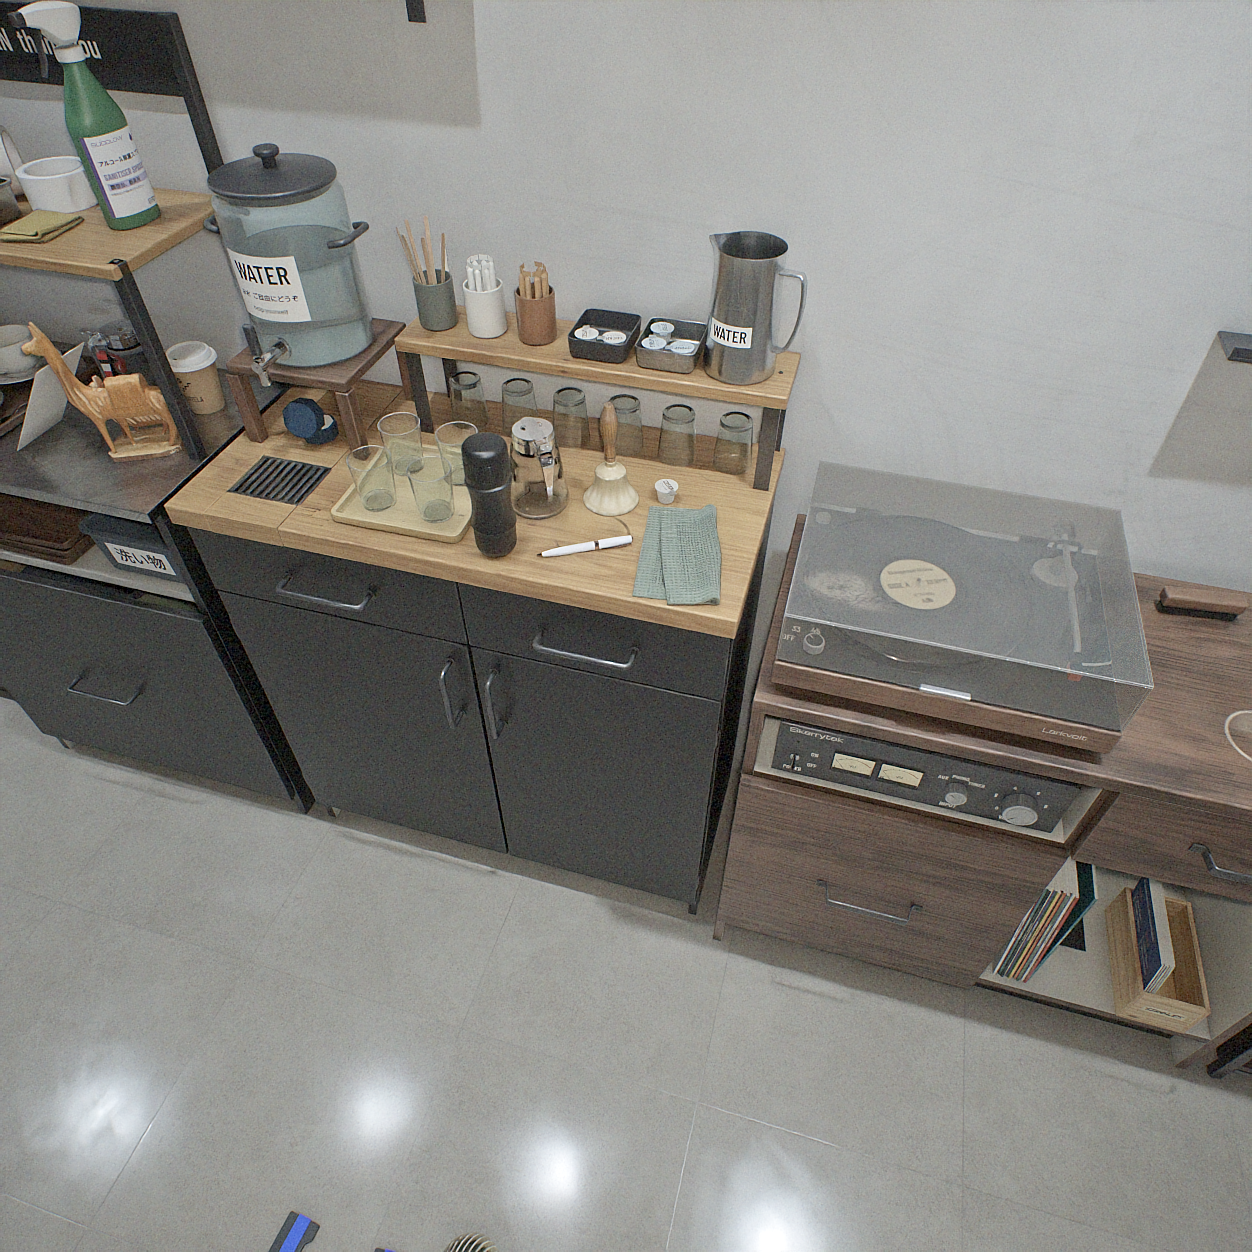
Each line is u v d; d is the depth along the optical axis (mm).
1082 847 1173
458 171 1203
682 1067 1560
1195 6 872
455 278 1321
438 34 1088
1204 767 1058
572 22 1037
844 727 1118
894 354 1211
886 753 1184
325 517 1236
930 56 962
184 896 1789
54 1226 1388
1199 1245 1376
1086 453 1233
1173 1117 1505
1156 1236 1384
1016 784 1154
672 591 1120
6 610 1619
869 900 1421
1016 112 976
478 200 1224
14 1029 1602
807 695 1136
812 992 1655
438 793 1666
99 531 1452
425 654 1357
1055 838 1214
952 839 1242
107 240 1207
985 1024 1614
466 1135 1482
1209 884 1152
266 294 1182
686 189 1135
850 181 1073
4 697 2162
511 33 1064
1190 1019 1433
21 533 1544
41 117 1327
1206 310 1062
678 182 1131
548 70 1081
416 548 1189
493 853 1861
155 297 1511
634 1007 1634
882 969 1687
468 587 1215
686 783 1404
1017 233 1061
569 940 1725
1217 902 1534
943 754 1165
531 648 1271
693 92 1053
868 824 1274
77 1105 1512
